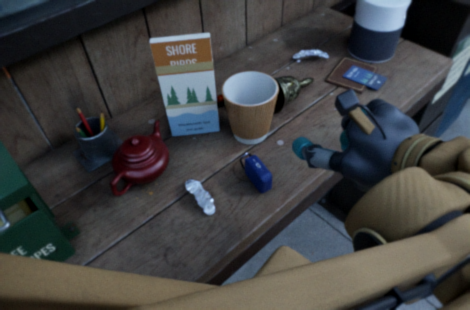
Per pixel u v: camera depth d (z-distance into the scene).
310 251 1.550
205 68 0.627
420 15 0.928
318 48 0.928
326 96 0.801
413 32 0.966
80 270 0.163
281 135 0.727
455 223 0.250
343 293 0.173
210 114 0.705
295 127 0.741
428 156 0.342
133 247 0.576
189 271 0.545
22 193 0.433
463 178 0.287
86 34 0.647
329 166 0.438
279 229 0.668
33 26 0.490
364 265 0.194
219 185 0.650
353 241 0.295
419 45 0.973
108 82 0.733
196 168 0.679
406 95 0.792
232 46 0.921
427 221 0.253
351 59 0.880
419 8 0.920
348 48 0.909
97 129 0.714
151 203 0.631
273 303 0.152
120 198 0.641
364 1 0.793
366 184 0.413
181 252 0.566
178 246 0.573
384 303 0.193
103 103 0.752
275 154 0.694
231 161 0.690
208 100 0.679
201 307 0.138
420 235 0.240
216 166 0.680
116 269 0.552
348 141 0.416
